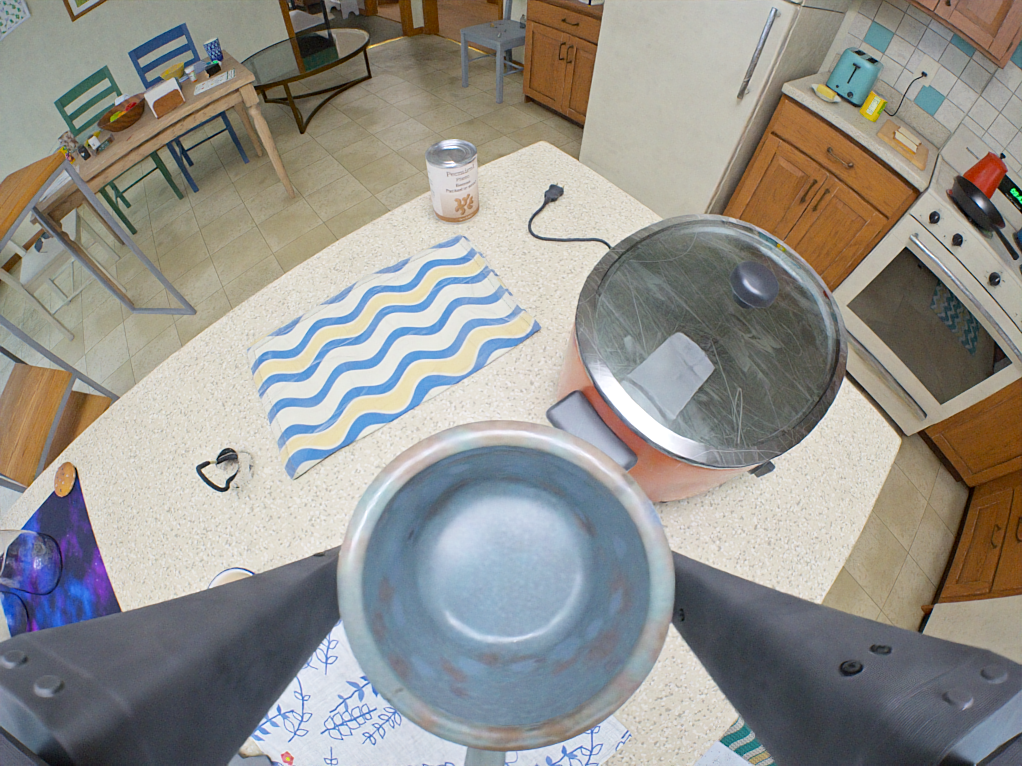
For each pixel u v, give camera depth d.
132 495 0.393
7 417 0.818
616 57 1.410
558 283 0.567
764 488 0.446
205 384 0.471
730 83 1.146
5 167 1.325
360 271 0.564
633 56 1.351
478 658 0.140
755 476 0.453
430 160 0.524
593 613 0.145
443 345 0.510
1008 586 0.746
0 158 1.250
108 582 0.337
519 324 0.515
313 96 2.548
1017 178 0.823
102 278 1.337
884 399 1.451
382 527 0.118
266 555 0.384
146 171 2.181
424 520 0.158
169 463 0.419
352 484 0.429
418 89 2.554
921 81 0.975
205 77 1.338
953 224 0.866
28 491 0.366
